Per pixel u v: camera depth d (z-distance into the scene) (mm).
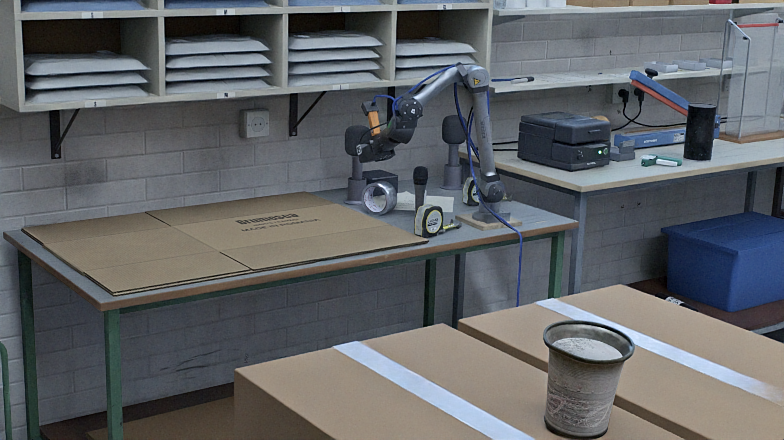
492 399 1658
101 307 2799
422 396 1660
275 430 1654
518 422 1585
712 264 4690
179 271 3018
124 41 3461
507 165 4032
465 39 4052
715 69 4812
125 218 3517
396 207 3801
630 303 2097
